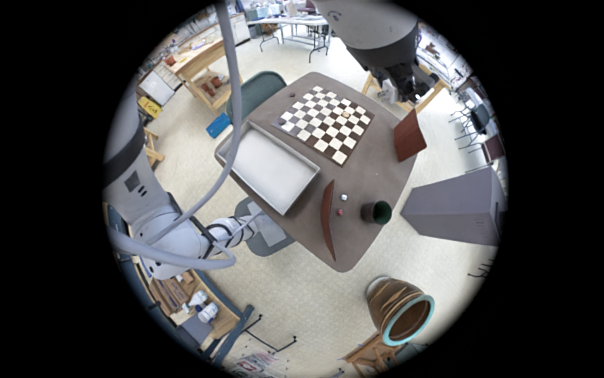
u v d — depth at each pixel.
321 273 0.969
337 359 0.662
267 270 0.981
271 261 1.000
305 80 0.532
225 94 1.167
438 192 0.705
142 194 0.061
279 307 0.888
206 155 1.251
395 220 1.050
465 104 1.597
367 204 0.358
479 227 0.317
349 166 0.422
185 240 0.104
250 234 0.422
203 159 1.241
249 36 1.968
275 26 1.879
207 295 0.693
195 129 1.362
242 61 1.755
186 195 1.149
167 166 1.252
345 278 0.949
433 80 0.060
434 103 1.454
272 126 0.465
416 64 0.062
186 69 0.600
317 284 0.944
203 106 1.468
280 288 0.939
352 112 0.474
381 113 0.478
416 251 0.961
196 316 0.573
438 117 1.369
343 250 0.362
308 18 0.943
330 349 0.723
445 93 1.598
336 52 1.742
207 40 0.605
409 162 0.423
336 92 0.507
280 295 0.921
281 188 0.405
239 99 0.066
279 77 0.557
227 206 1.115
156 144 1.377
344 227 0.378
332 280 0.949
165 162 1.271
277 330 0.812
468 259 0.829
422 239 0.985
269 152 0.434
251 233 0.434
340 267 0.350
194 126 1.378
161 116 1.561
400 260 0.955
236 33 1.670
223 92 1.175
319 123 0.461
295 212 0.392
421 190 0.939
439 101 1.486
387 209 0.321
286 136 0.453
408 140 0.350
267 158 0.429
